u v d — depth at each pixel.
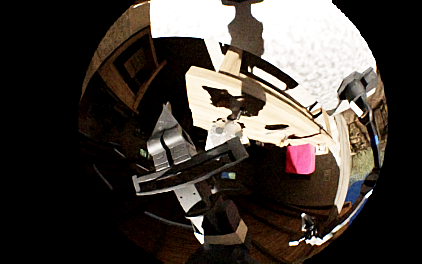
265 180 4.501
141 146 3.500
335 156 1.483
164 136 0.068
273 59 0.215
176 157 0.069
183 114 2.206
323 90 0.241
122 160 1.547
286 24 0.099
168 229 0.562
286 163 0.746
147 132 3.650
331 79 0.175
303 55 0.162
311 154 0.583
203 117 0.400
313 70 0.190
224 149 0.082
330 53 0.098
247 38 0.169
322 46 0.098
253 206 2.923
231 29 0.148
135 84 0.928
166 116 0.091
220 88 0.210
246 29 0.144
